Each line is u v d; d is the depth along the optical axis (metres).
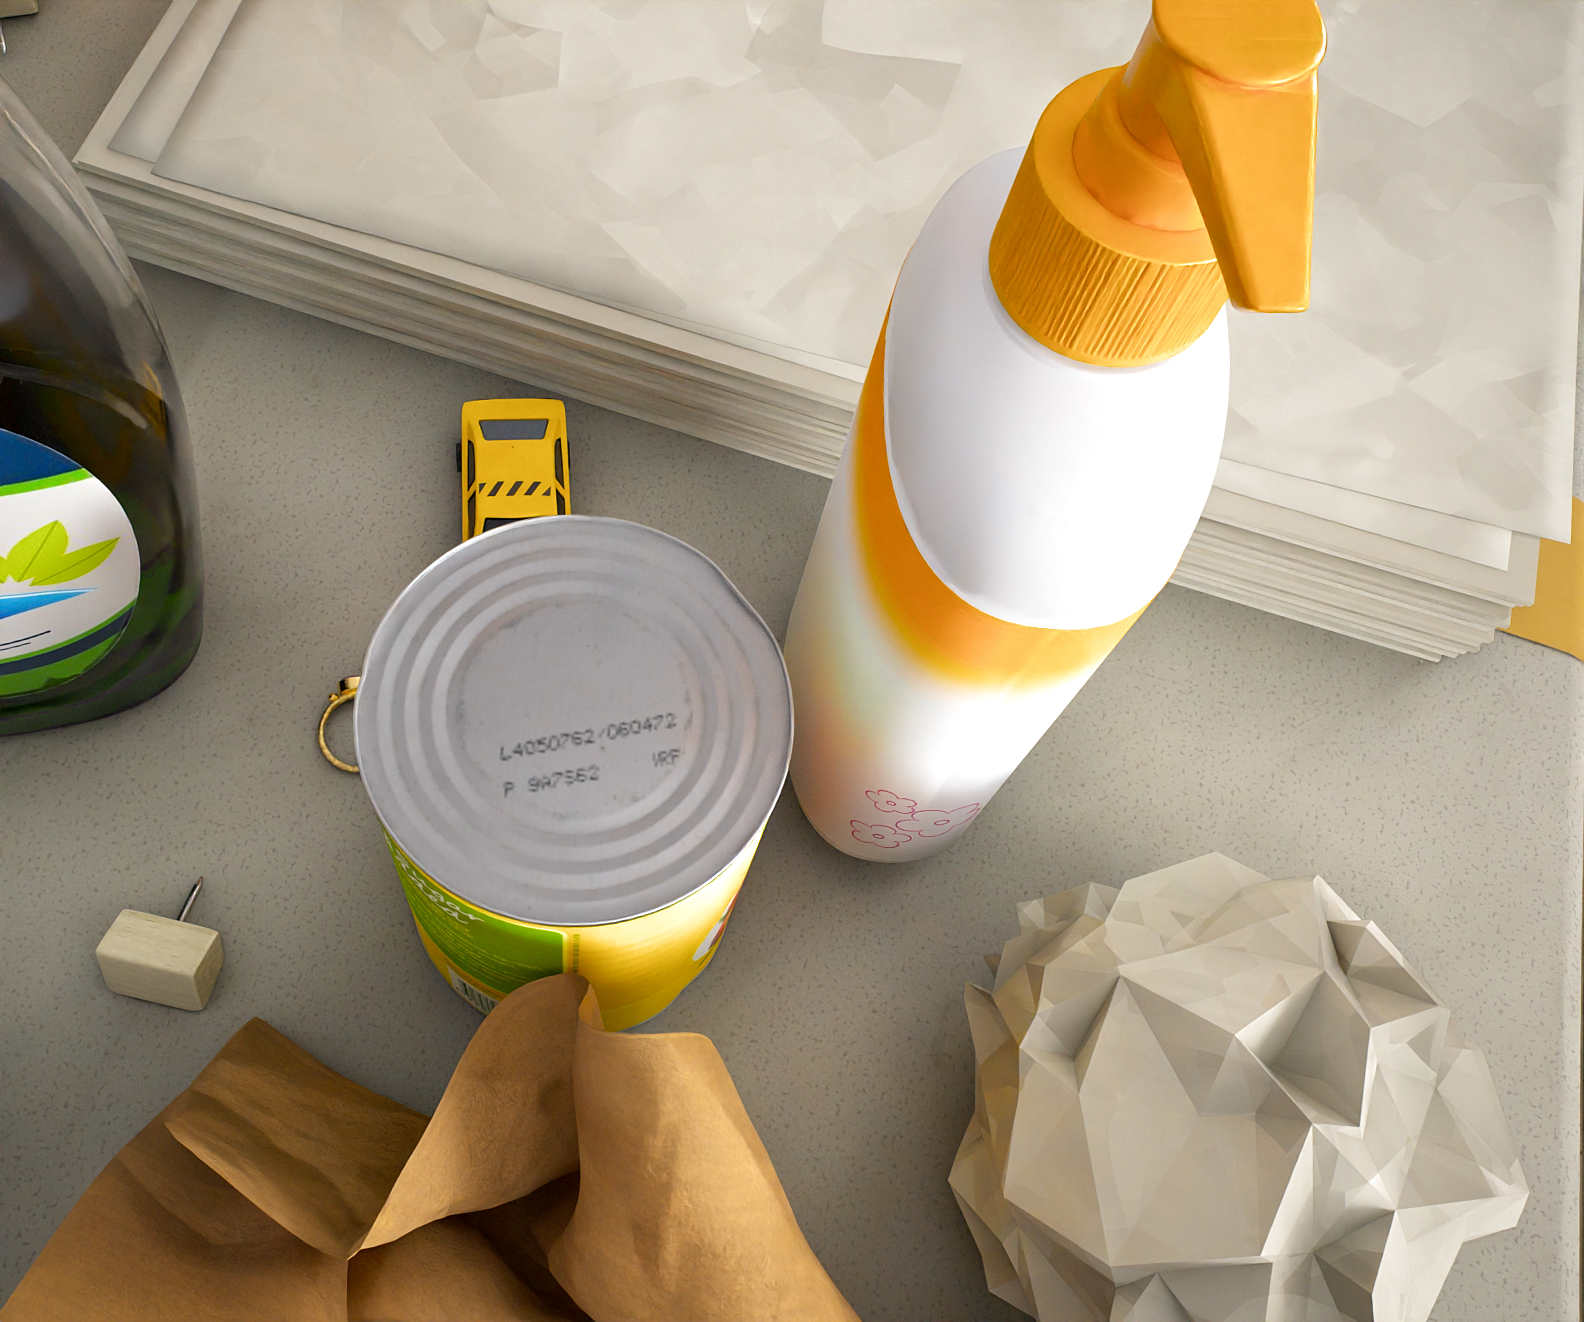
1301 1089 0.260
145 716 0.352
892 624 0.244
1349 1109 0.253
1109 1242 0.254
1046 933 0.293
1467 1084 0.270
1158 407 0.206
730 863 0.239
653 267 0.372
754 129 0.392
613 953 0.255
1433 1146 0.255
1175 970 0.269
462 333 0.385
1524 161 0.401
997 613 0.219
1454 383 0.370
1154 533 0.208
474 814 0.241
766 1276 0.227
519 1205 0.299
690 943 0.279
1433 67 0.413
